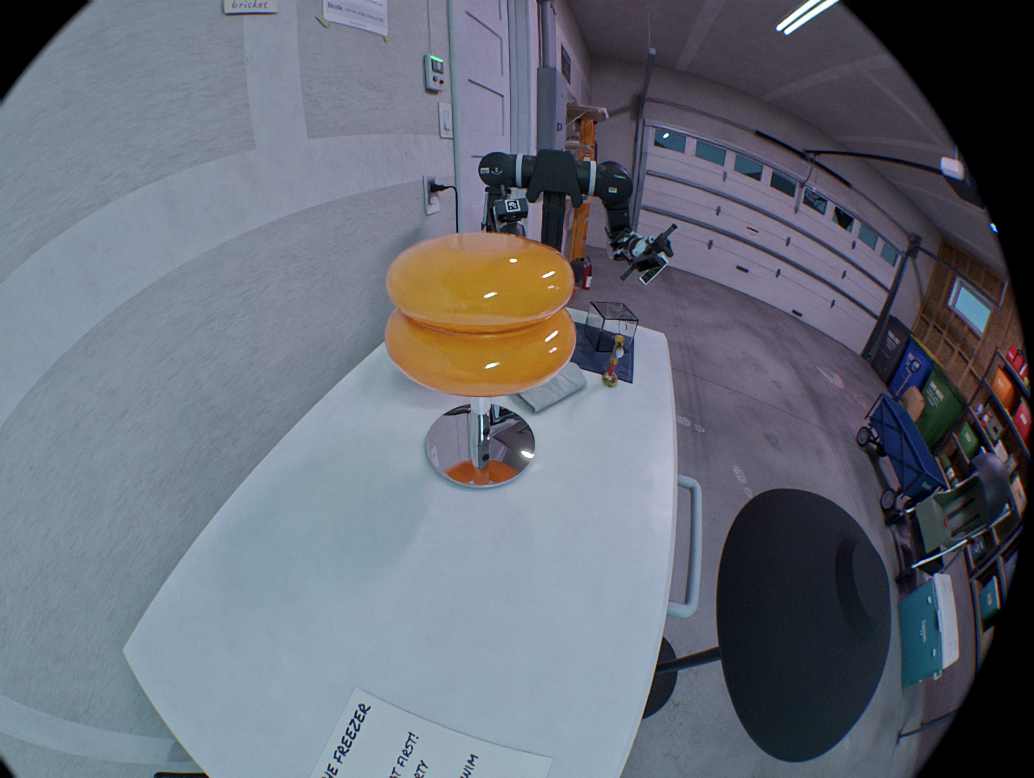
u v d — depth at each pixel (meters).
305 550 0.344
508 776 0.178
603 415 0.484
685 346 2.232
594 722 0.208
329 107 0.394
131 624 0.301
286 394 0.606
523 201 0.553
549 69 1.057
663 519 0.353
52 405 0.176
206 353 0.410
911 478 0.684
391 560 0.338
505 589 0.313
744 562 0.308
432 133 0.692
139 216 0.218
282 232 0.460
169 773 0.224
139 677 0.187
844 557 0.204
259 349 0.511
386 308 0.830
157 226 0.251
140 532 0.337
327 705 0.224
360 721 0.216
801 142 1.433
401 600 0.307
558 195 0.690
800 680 0.157
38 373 0.147
